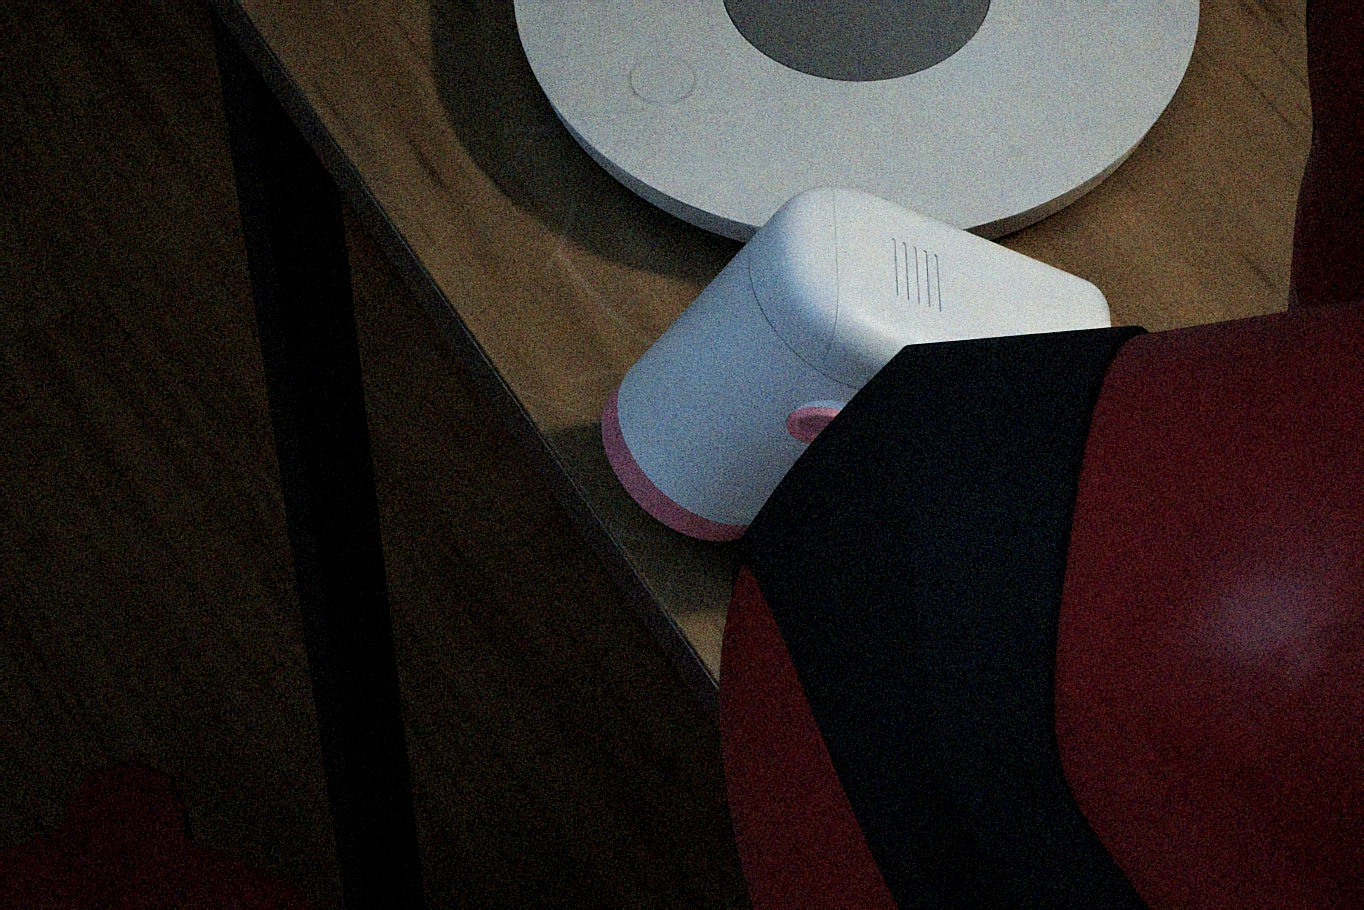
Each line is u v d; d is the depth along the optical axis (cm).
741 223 104.2
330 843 182.0
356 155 108.2
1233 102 109.1
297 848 181.9
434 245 106.2
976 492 41.4
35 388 198.6
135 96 210.7
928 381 43.2
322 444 146.0
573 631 189.2
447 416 197.3
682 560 99.7
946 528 41.1
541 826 182.5
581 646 188.7
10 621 189.8
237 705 186.7
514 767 184.5
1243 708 39.8
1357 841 40.2
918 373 43.4
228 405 197.8
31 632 189.4
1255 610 40.3
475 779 184.1
